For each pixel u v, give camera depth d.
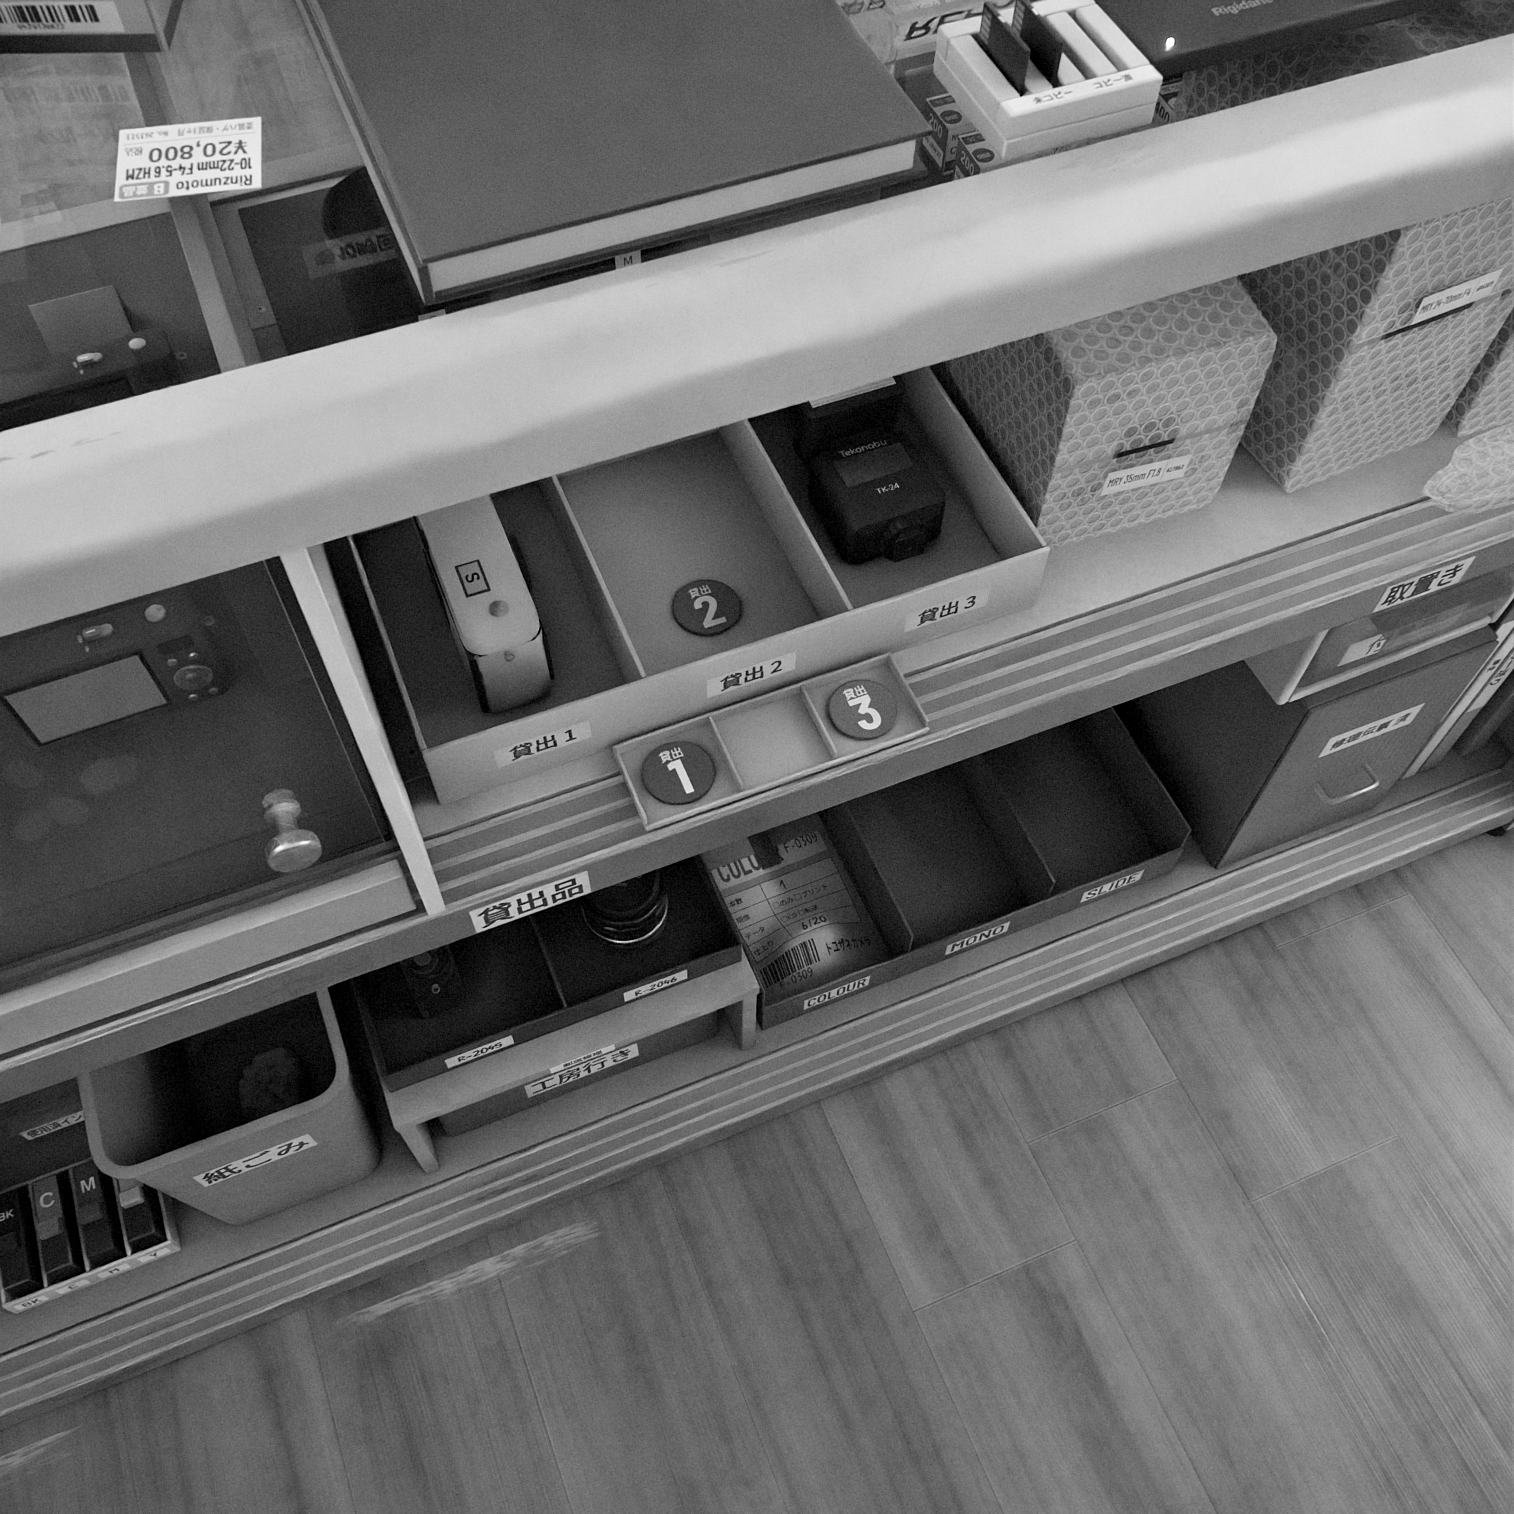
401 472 0.471
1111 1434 1.151
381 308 0.848
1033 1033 1.324
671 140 0.501
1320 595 0.835
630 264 0.873
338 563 0.831
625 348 0.480
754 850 1.313
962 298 0.510
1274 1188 1.254
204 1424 1.146
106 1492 1.120
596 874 0.750
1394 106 0.544
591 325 0.477
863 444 0.829
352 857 0.734
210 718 0.721
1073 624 0.817
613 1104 1.197
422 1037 1.078
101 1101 0.981
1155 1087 1.299
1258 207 0.534
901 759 0.780
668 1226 1.230
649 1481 1.129
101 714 0.701
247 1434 1.142
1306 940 1.376
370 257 0.818
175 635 0.678
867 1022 1.242
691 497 0.857
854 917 1.280
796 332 0.495
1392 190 0.552
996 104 0.517
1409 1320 1.199
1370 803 1.335
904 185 1.004
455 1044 1.075
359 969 0.733
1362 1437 1.153
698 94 0.515
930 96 1.035
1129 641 0.816
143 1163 0.947
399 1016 1.086
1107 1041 1.321
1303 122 0.538
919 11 1.113
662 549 0.836
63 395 0.812
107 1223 1.106
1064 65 0.526
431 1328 1.185
